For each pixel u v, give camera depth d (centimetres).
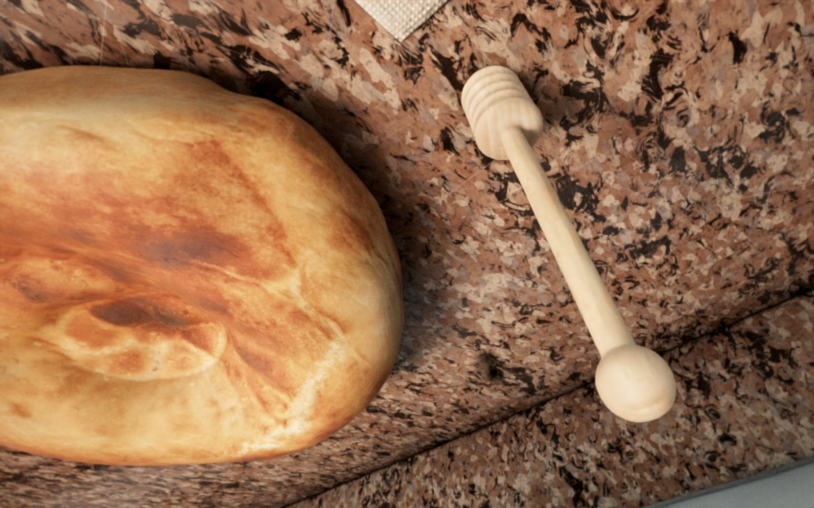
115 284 15.8
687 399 26.6
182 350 20.4
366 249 14.9
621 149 16.9
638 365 6.9
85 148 10.7
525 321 24.6
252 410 20.5
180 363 20.6
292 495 41.6
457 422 33.5
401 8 12.4
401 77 14.0
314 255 13.8
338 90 14.0
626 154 17.1
